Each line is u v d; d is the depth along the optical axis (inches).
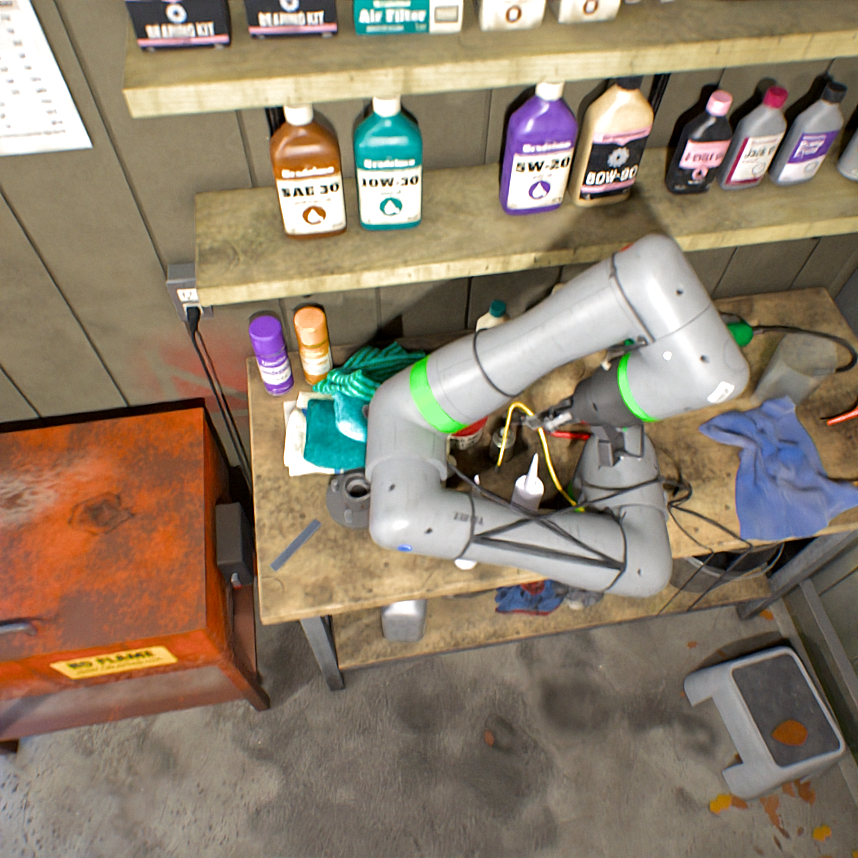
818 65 49.61
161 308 58.31
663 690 84.46
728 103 44.81
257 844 75.40
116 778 78.45
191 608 53.69
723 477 59.22
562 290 37.04
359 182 44.66
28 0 37.79
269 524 56.23
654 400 36.97
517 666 85.62
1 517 57.32
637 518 46.33
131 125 44.75
